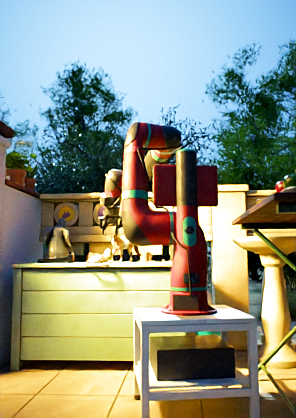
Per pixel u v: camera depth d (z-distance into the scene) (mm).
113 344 2037
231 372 1400
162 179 1585
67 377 1934
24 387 1791
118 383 1838
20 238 2410
